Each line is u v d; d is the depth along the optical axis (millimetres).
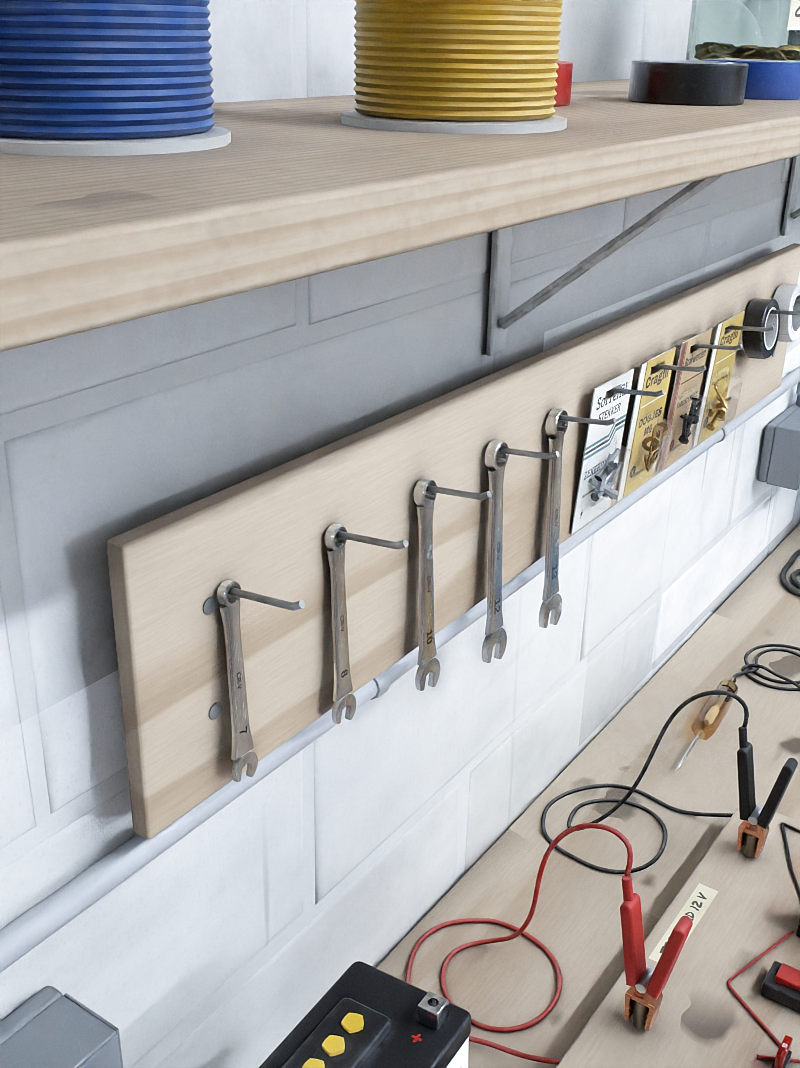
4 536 478
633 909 742
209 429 564
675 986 808
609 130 411
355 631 666
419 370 711
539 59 390
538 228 792
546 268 820
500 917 912
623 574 1108
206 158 302
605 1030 770
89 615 528
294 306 594
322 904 783
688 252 1040
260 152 318
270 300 577
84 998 595
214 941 683
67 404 488
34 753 523
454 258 711
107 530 524
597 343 847
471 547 761
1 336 188
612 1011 785
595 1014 783
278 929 741
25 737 516
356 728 756
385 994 639
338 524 615
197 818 602
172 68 310
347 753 755
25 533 484
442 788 895
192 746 566
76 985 587
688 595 1308
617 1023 776
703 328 1031
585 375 844
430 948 880
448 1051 605
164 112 313
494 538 761
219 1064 722
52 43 293
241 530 555
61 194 235
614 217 890
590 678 1109
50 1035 532
